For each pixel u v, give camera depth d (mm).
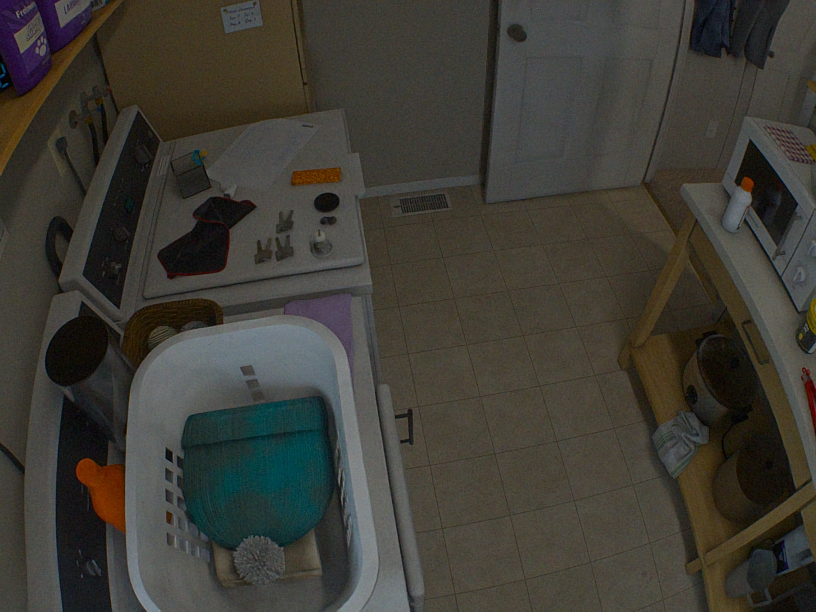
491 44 2066
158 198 1357
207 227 1230
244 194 1302
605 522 1696
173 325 1064
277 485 755
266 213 1256
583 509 1731
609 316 2195
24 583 657
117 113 1490
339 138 1418
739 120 2487
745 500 1365
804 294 1032
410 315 2233
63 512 728
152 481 702
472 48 2079
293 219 1240
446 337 2165
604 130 2330
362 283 1156
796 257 1047
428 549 1683
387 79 2152
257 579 651
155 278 1154
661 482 1761
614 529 1678
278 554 674
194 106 1519
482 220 2539
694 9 1895
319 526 854
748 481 1374
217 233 1212
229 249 1193
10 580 620
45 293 1022
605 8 1794
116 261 1146
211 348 813
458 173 2627
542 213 2558
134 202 1281
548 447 1875
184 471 776
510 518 1732
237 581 702
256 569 648
